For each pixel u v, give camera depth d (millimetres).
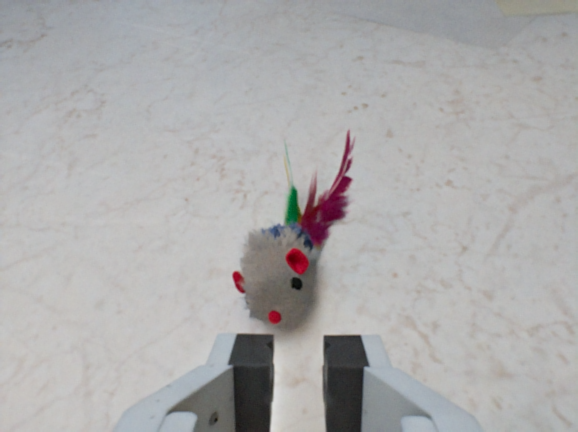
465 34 407
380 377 88
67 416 184
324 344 104
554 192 251
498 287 209
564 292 204
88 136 342
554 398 171
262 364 93
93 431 179
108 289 231
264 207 265
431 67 370
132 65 429
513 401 172
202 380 86
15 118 374
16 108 386
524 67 355
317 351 194
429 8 460
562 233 229
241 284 188
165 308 219
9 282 241
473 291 209
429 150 290
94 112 369
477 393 175
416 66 374
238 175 290
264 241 200
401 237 238
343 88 359
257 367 93
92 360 202
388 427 87
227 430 94
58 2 593
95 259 247
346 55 402
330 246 238
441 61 376
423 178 270
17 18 560
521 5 440
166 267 238
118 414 183
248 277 195
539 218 238
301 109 342
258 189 278
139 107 368
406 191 263
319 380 185
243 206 268
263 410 96
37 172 314
